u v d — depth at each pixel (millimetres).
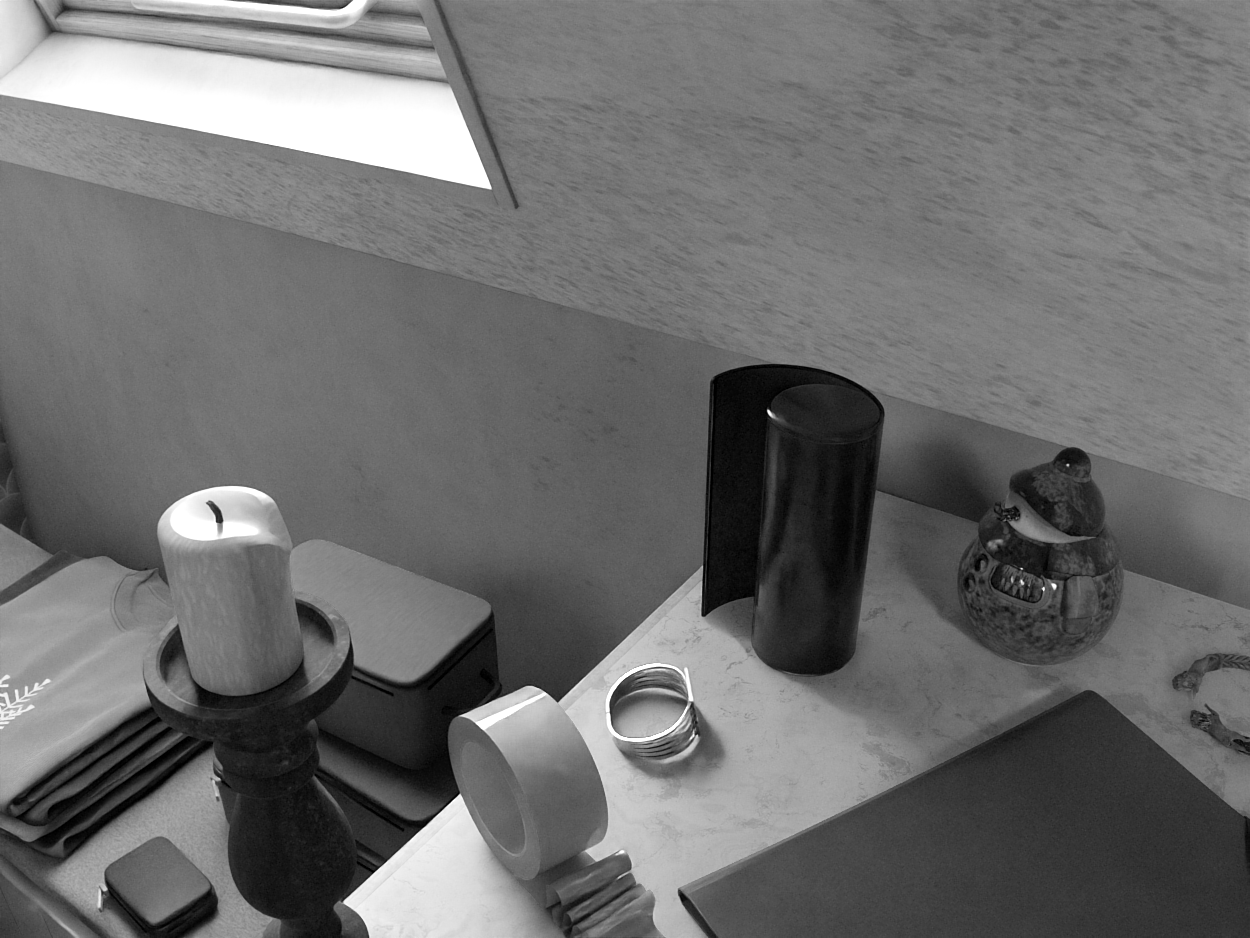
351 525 1382
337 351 1265
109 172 1349
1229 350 705
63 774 1146
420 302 1164
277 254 1255
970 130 688
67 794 1141
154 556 1689
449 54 873
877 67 688
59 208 1460
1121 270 706
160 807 1218
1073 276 731
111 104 1237
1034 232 721
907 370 888
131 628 1345
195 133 1162
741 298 927
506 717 594
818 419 684
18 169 1480
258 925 1094
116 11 1326
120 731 1197
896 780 675
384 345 1220
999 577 721
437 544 1307
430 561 1327
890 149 732
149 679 400
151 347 1466
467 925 592
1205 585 837
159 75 1246
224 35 1220
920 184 741
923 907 587
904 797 646
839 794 667
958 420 897
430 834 648
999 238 741
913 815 636
